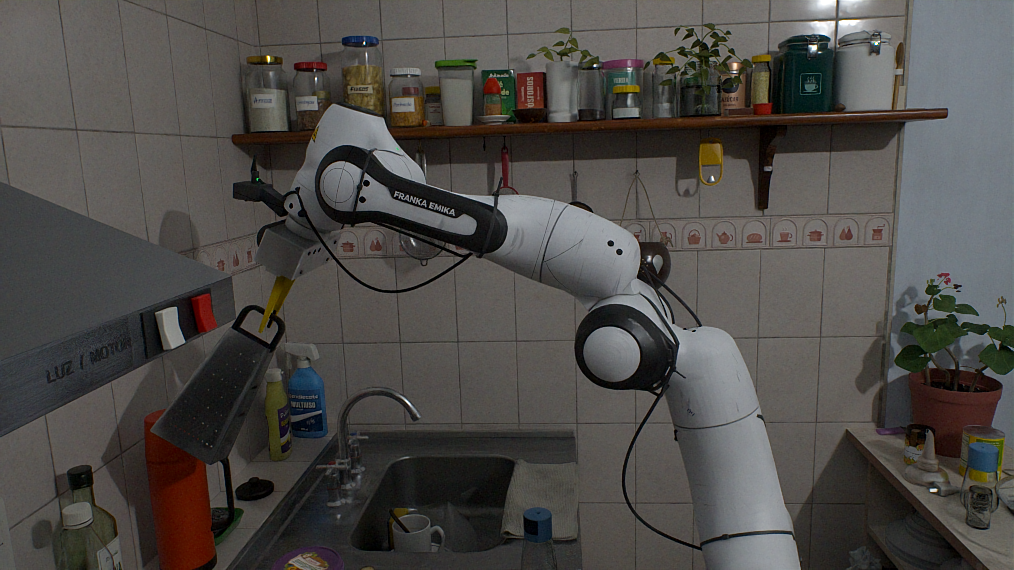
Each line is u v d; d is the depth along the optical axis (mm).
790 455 1846
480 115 1743
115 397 1184
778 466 1854
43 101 1032
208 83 1518
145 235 1278
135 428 1237
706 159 1650
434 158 1771
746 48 1671
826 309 1770
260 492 1494
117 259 473
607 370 832
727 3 1655
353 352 1880
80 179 1108
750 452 860
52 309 384
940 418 1621
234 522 1357
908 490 1488
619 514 1911
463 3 1698
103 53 1170
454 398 1884
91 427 1123
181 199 1401
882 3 1632
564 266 883
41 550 1011
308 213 1002
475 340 1850
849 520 1867
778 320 1784
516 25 1698
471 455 1784
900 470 1577
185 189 1417
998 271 1724
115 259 472
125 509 1205
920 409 1662
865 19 1640
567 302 1814
